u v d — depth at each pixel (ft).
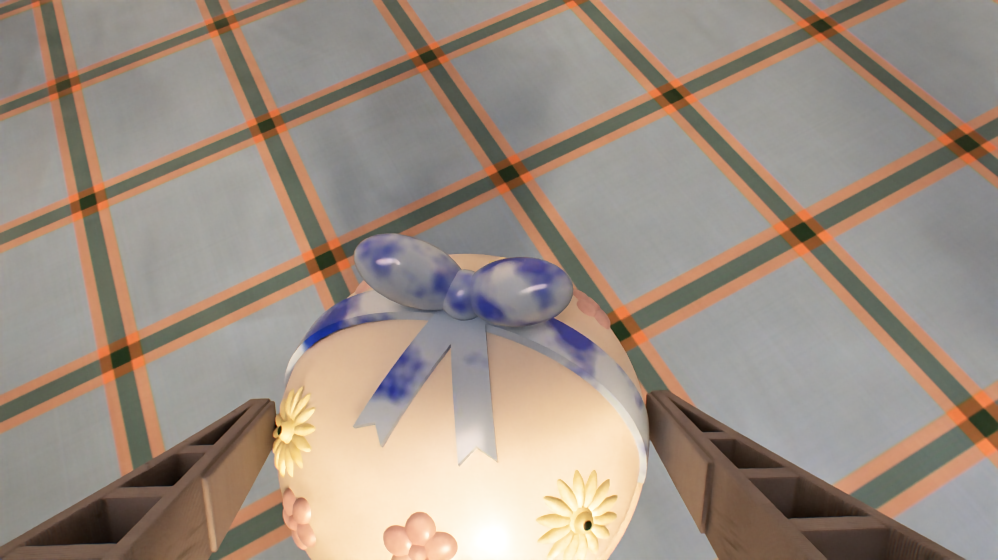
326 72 0.957
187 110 0.940
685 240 0.757
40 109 0.968
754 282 0.722
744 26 0.932
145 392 0.715
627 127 0.853
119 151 0.909
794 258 0.733
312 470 0.343
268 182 0.857
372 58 0.964
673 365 0.680
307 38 1.000
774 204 0.772
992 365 0.652
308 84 0.947
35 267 0.817
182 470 0.313
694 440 0.332
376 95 0.923
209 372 0.721
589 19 0.968
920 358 0.662
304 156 0.875
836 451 0.622
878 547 0.247
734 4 0.958
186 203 0.850
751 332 0.692
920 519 0.586
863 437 0.627
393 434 0.326
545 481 0.324
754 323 0.697
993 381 0.644
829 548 0.245
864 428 0.631
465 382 0.329
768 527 0.251
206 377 0.718
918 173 0.778
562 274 0.318
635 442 0.363
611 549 0.364
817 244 0.740
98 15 1.074
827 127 0.825
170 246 0.816
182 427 0.691
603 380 0.352
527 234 0.780
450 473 0.317
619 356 0.385
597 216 0.785
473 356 0.337
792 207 0.768
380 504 0.321
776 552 0.245
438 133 0.876
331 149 0.877
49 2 1.105
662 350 0.690
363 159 0.863
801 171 0.794
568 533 0.326
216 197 0.851
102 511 0.265
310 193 0.841
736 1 0.961
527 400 0.334
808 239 0.744
